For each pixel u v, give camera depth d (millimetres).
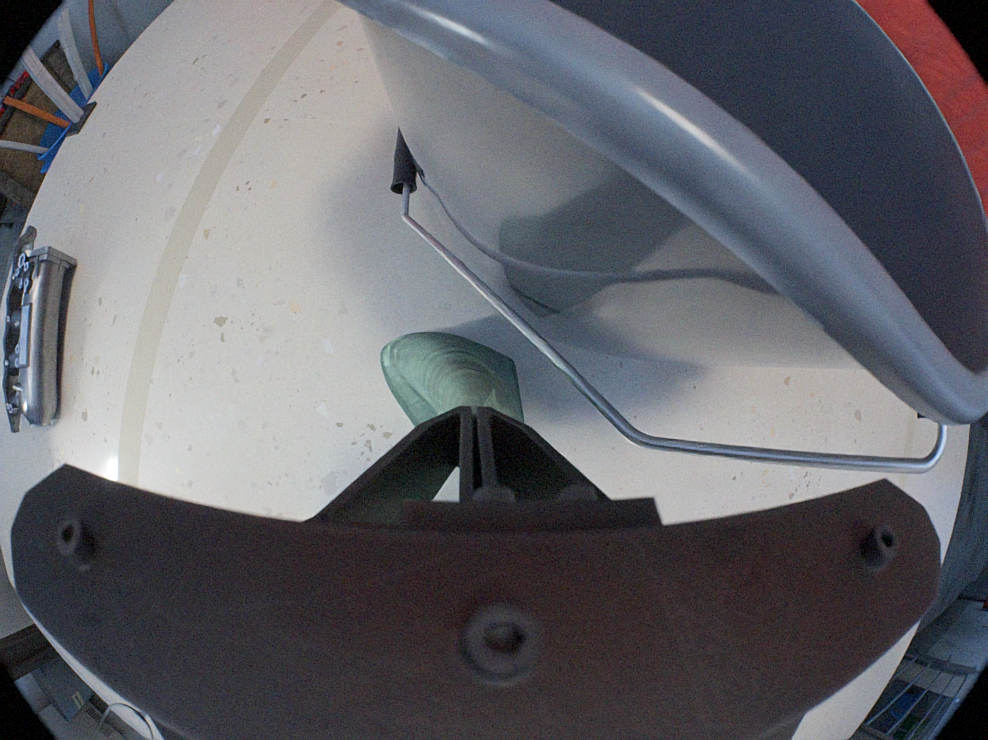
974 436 1415
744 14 150
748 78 196
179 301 277
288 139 298
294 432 281
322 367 287
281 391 283
